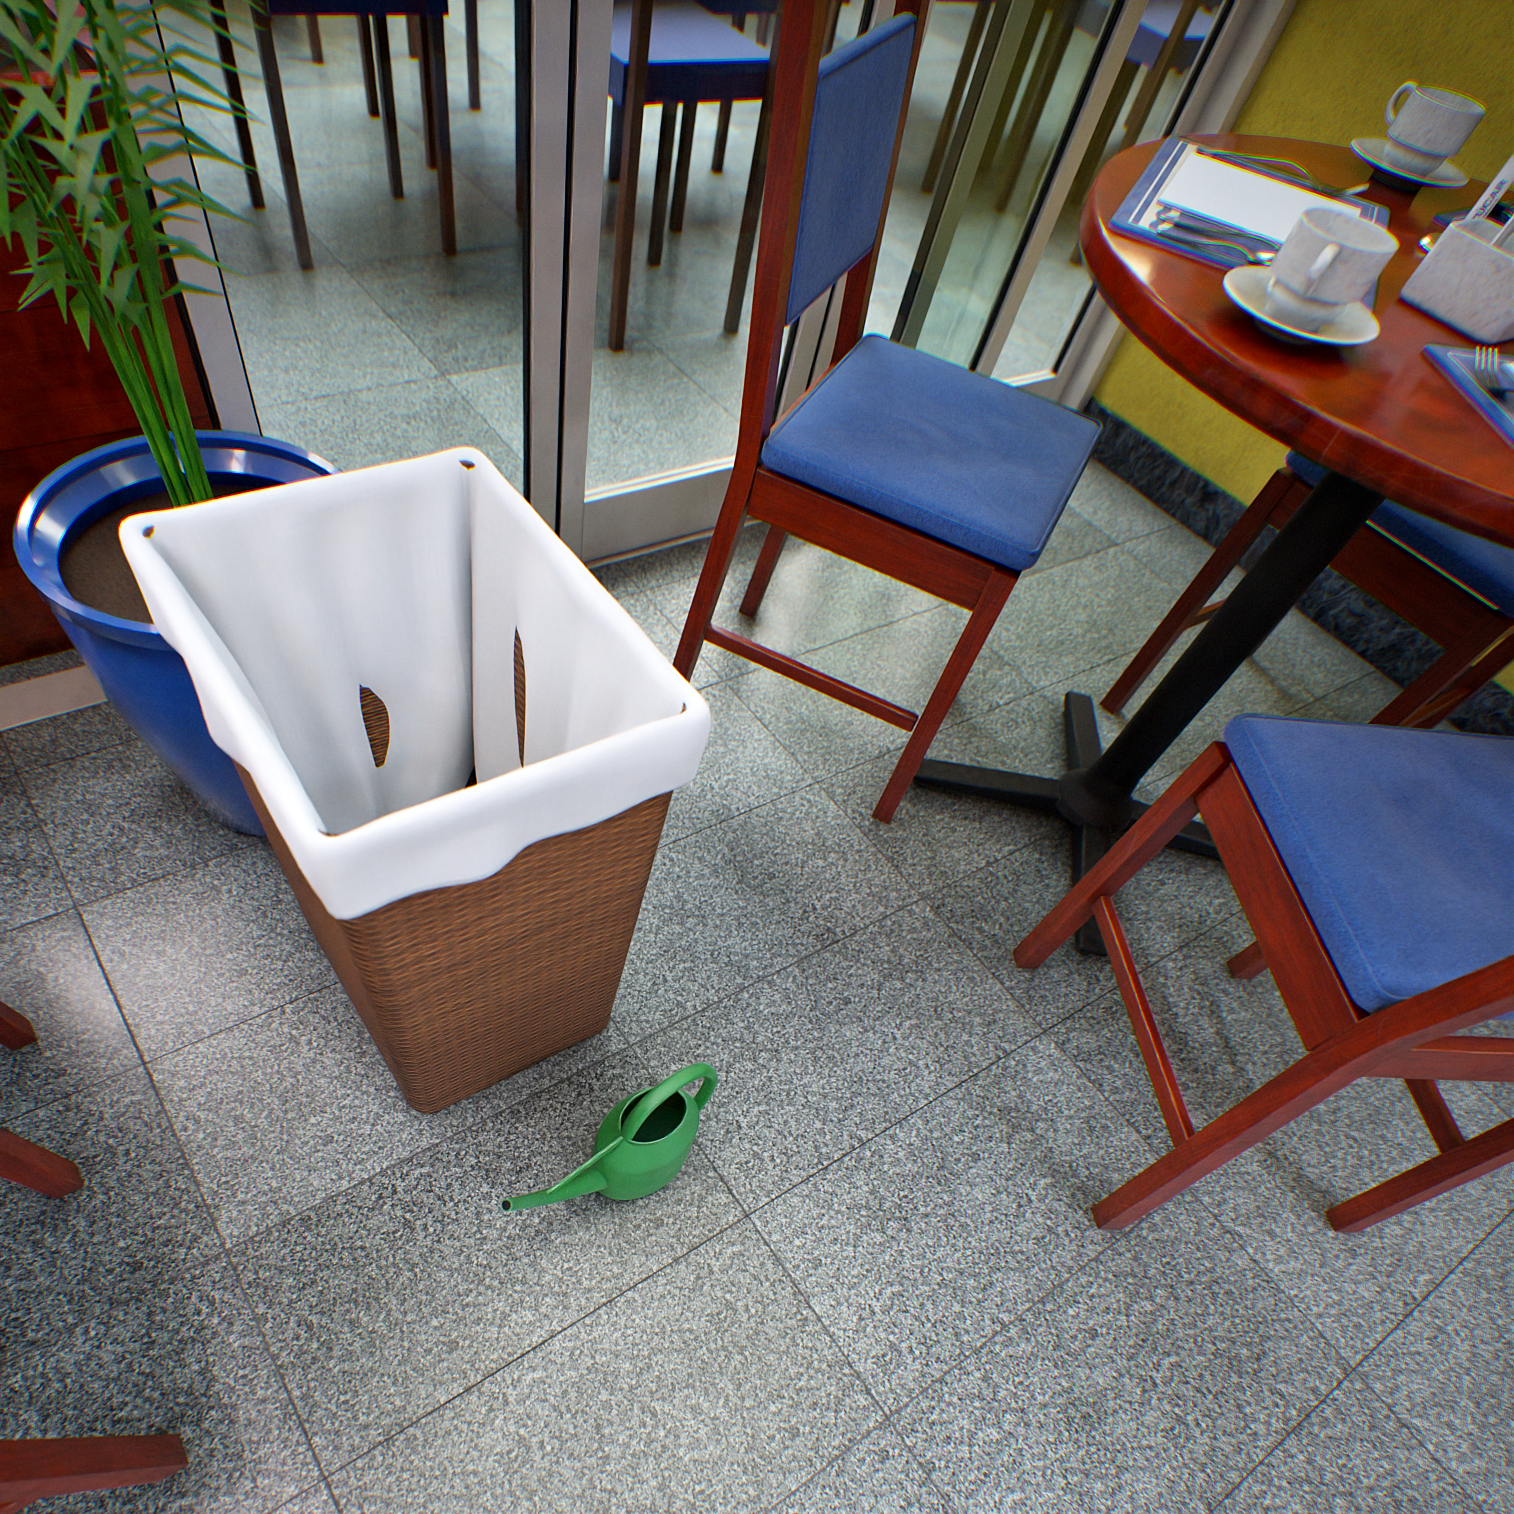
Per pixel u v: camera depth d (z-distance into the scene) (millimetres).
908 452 1099
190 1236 1010
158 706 1012
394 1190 1064
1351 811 866
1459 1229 1217
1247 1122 912
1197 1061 1302
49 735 1339
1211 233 835
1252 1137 927
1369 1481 1037
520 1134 1118
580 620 797
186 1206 1025
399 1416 946
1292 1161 1238
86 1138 1050
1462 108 964
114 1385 928
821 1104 1191
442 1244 1040
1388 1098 1311
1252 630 1139
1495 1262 1199
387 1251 1028
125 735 1356
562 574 785
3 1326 942
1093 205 850
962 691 1651
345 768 1019
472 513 879
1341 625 1870
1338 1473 1037
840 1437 989
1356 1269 1168
